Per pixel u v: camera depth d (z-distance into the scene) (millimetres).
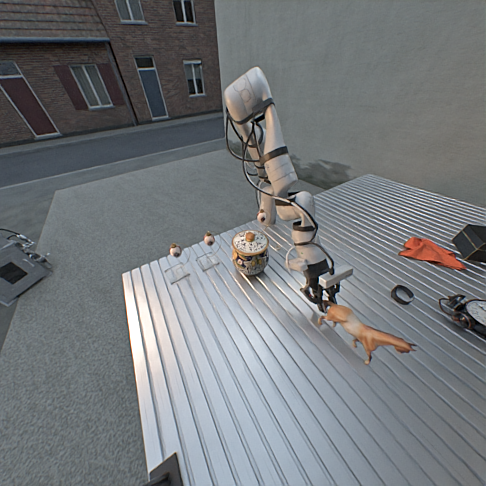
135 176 4178
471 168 1684
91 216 2950
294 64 2654
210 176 3851
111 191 3641
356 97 2195
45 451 1019
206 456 410
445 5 1465
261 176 830
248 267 687
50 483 933
